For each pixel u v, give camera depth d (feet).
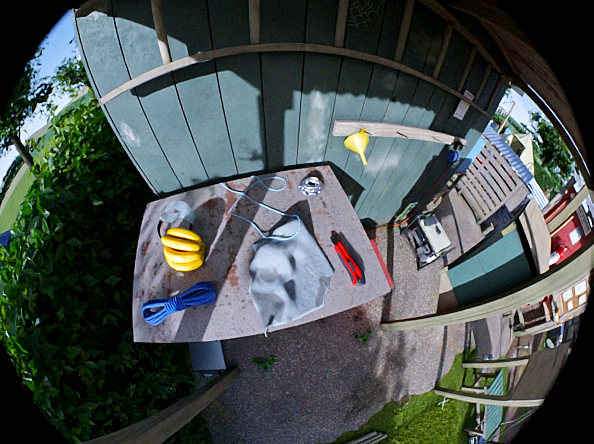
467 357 3.243
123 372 1.523
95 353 1.132
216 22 0.844
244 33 1.034
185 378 3.211
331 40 1.225
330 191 2.359
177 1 0.478
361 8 0.825
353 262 1.756
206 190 2.342
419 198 5.167
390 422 2.611
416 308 4.564
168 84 1.236
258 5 0.664
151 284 1.620
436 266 5.304
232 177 2.732
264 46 0.991
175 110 1.532
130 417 1.022
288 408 3.181
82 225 1.692
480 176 5.641
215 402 3.123
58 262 1.054
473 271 1.737
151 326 1.375
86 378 0.739
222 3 0.673
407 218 6.423
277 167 2.811
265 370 3.727
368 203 4.559
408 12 0.613
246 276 1.746
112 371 1.386
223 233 1.994
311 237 1.920
